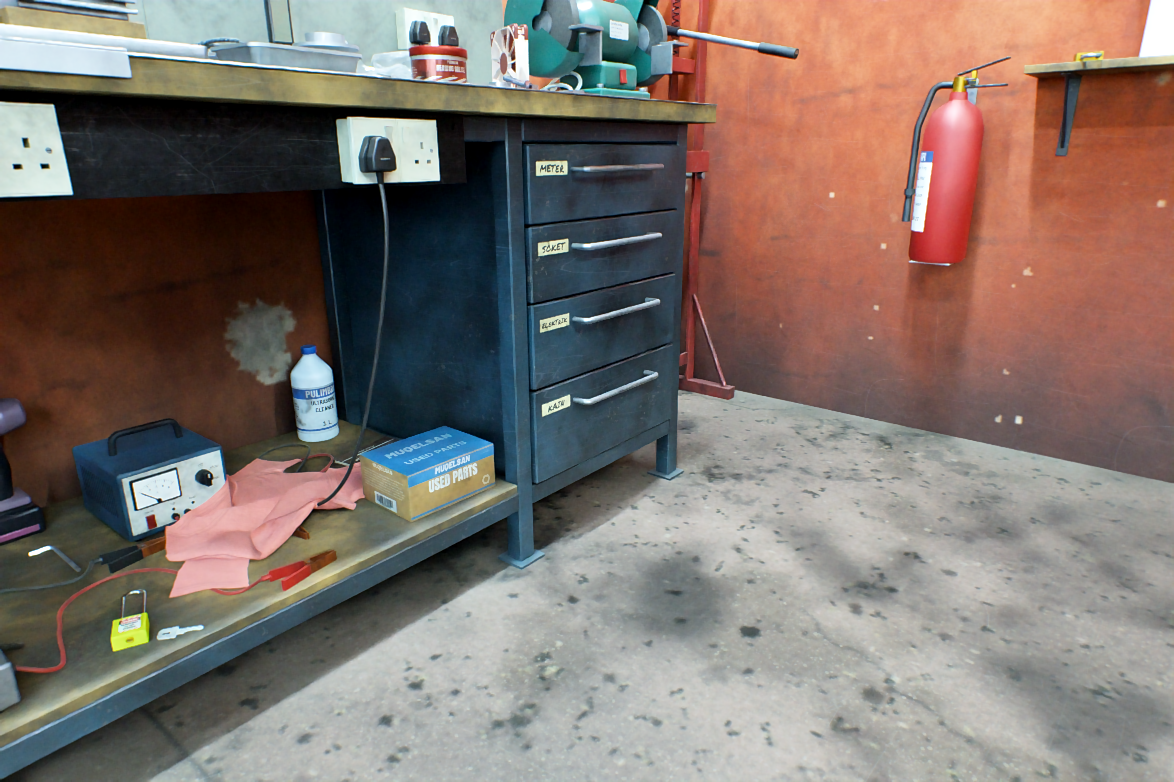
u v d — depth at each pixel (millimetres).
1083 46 1786
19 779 1015
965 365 2112
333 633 1305
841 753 1043
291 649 1265
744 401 2488
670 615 1349
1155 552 1558
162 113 853
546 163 1345
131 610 1073
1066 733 1081
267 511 1322
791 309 2404
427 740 1068
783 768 1018
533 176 1326
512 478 1471
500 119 1252
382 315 1095
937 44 1973
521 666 1218
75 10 817
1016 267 1977
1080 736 1076
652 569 1496
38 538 1275
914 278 2144
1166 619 1340
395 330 1665
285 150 971
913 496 1806
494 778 1004
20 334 1329
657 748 1052
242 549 1197
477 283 1457
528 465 1475
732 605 1378
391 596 1411
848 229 2230
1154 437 1876
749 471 1948
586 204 1452
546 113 1249
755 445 2119
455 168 1190
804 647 1262
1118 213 1816
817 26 2153
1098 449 1957
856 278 2249
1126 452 1920
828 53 2151
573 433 1557
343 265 1727
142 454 1286
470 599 1400
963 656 1241
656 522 1684
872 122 2118
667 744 1059
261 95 881
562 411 1514
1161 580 1459
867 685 1174
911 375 2213
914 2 1985
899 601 1389
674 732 1080
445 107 1088
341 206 1684
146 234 1453
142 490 1230
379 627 1320
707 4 2258
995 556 1542
